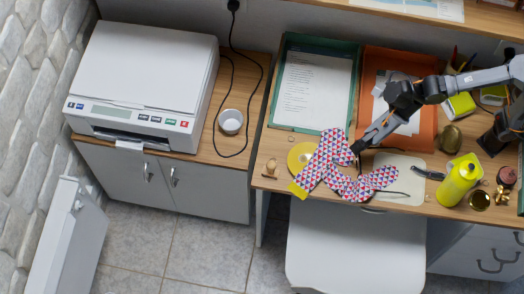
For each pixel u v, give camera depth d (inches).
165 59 69.21
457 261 79.97
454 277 87.90
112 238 90.24
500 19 53.77
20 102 59.18
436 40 69.50
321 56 71.25
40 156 65.99
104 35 70.89
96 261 80.85
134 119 65.86
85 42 74.32
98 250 81.16
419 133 66.55
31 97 61.79
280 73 70.11
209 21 74.80
